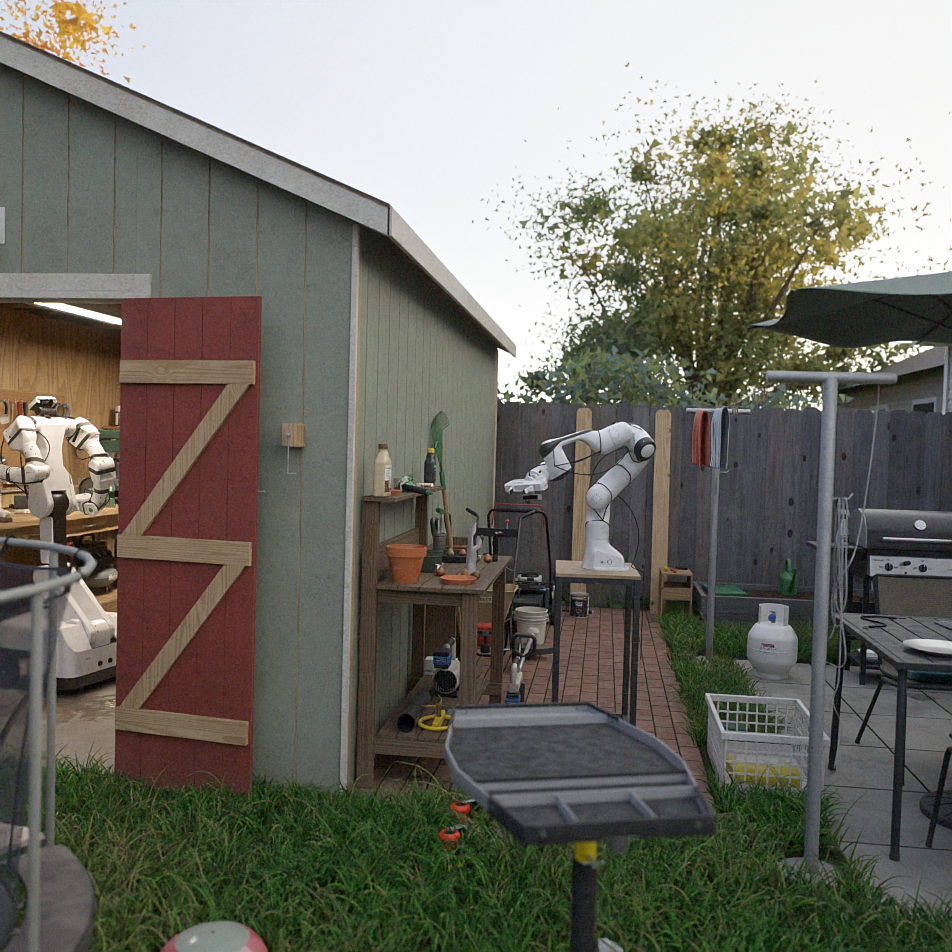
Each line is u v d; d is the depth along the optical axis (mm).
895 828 3340
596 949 2576
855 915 2772
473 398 7020
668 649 6728
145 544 3706
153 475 3710
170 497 3692
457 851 3219
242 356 3590
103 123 3789
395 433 4461
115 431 7164
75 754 4191
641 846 3168
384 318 4169
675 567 7930
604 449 4170
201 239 3749
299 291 3702
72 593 5427
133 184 3780
